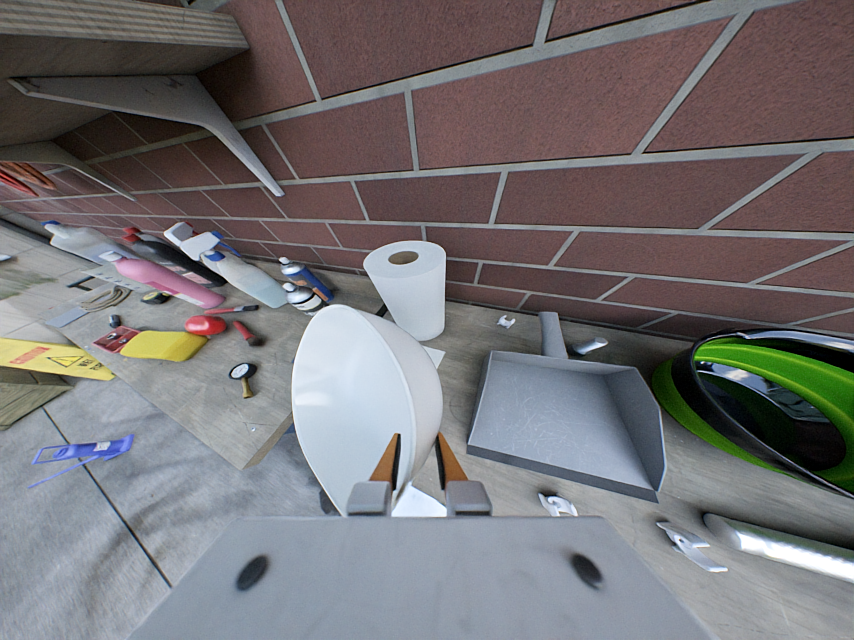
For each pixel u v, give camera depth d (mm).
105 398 1444
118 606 757
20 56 125
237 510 903
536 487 235
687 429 252
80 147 409
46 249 1469
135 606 751
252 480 973
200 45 157
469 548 50
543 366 326
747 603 169
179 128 285
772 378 256
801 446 222
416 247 243
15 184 635
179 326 610
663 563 188
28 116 242
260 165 293
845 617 160
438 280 234
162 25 140
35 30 109
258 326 558
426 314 293
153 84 196
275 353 481
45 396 1470
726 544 183
